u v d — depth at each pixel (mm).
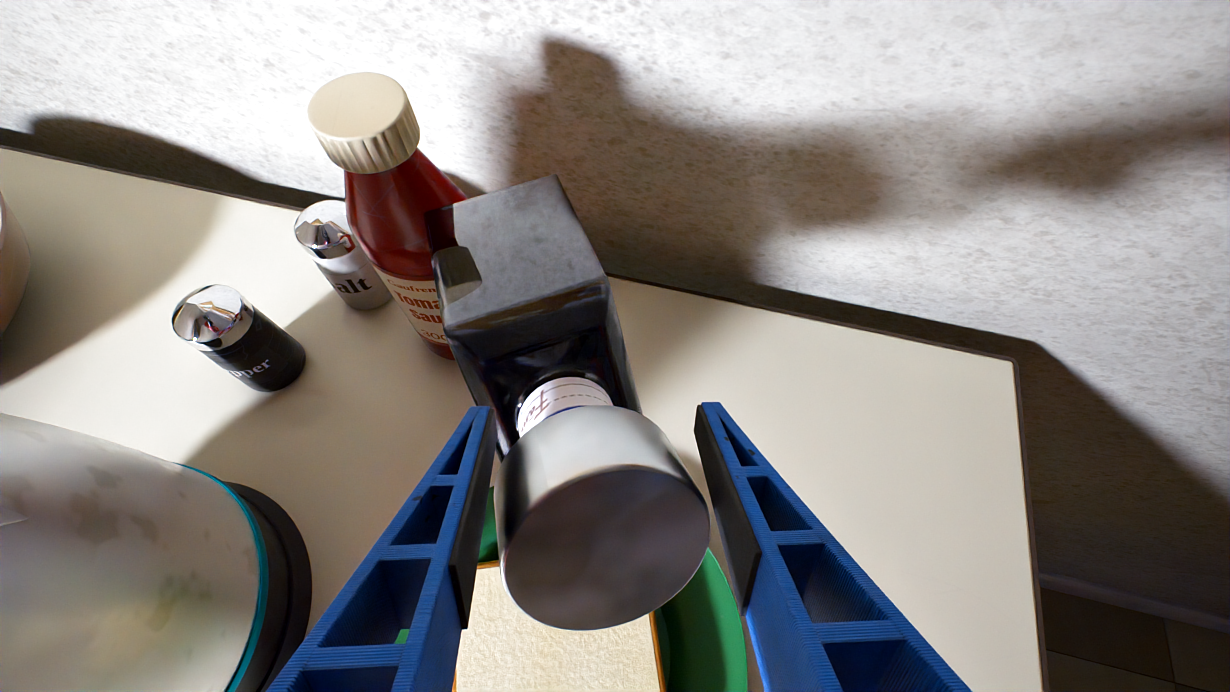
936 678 62
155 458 254
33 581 165
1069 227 308
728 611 292
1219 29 211
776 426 356
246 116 395
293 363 357
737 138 309
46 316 386
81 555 180
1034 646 301
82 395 360
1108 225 300
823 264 385
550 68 298
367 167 216
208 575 231
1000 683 293
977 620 306
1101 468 558
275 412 356
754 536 81
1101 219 298
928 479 341
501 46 293
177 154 459
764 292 431
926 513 332
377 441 348
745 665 280
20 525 166
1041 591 997
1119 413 461
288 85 357
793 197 337
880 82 261
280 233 421
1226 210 276
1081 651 955
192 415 355
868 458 347
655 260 429
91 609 180
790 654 68
